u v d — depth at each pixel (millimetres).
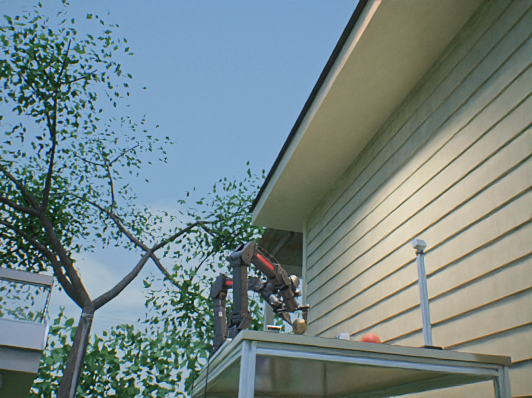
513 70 1963
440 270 2271
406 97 2859
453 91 2389
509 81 1973
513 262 1818
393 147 2925
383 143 3067
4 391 3076
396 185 2805
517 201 1842
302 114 3314
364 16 2457
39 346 2735
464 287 2079
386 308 2716
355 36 2544
